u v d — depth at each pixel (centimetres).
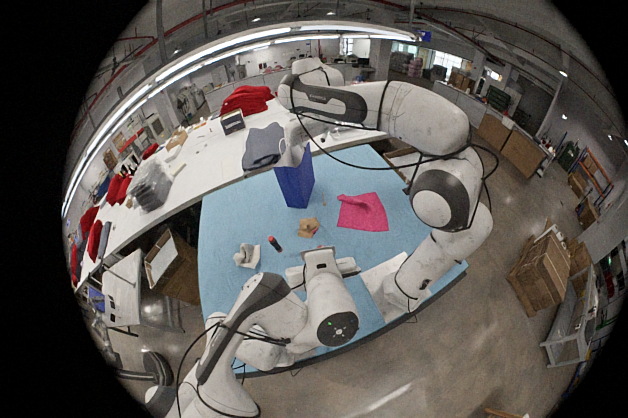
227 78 634.0
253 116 199.1
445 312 142.1
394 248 91.2
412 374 105.1
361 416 77.5
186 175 125.6
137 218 88.6
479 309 139.1
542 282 103.6
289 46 950.3
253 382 90.0
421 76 1000.2
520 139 281.2
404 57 852.0
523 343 96.4
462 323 132.4
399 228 98.9
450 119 20.2
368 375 107.1
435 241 35.7
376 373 108.2
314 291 28.6
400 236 95.7
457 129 20.3
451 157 25.2
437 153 25.0
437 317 139.7
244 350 28.6
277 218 100.0
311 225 93.5
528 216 222.7
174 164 139.5
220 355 13.5
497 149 361.6
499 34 254.8
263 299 21.8
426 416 69.8
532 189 276.1
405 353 119.6
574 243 136.9
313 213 103.2
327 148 148.4
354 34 185.2
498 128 330.9
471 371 95.4
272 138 137.9
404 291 43.9
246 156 128.8
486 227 25.6
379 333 64.9
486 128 366.6
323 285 29.5
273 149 129.3
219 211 100.8
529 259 144.3
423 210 24.8
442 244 33.4
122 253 116.0
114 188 90.8
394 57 916.1
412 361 113.8
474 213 24.3
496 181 274.6
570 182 334.0
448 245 31.8
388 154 175.4
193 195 109.6
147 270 77.9
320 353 58.1
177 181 120.5
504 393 58.7
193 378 13.7
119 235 70.7
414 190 25.6
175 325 102.1
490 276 162.0
